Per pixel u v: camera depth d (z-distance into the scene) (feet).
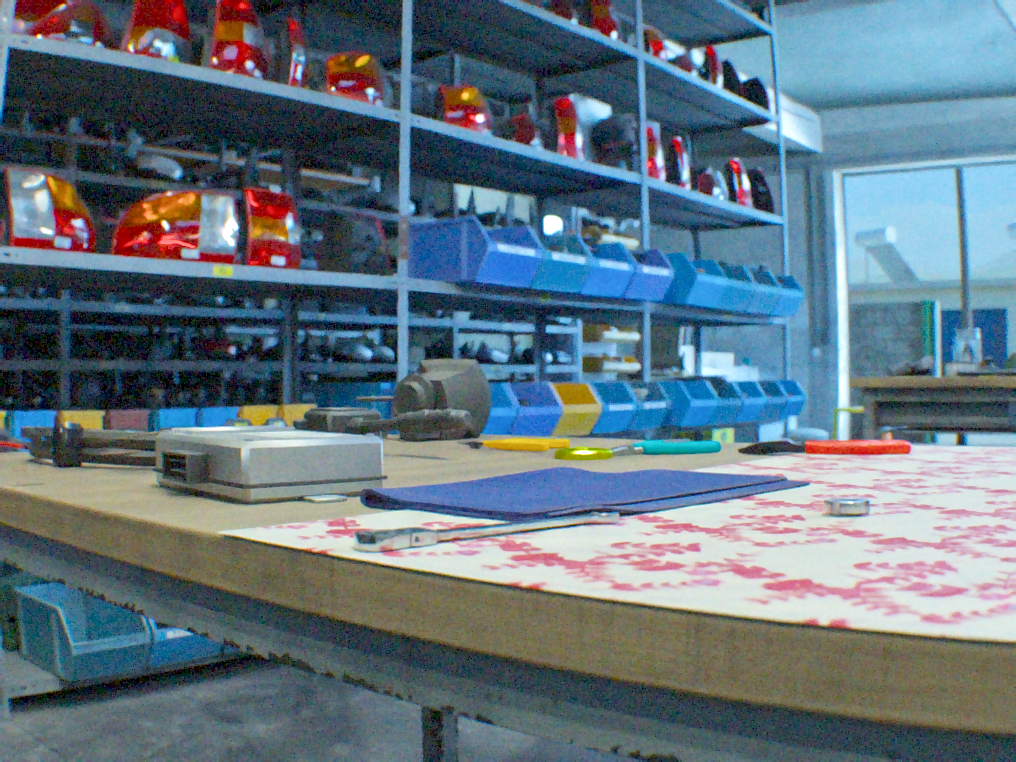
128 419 10.319
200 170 25.765
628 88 17.404
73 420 9.780
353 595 1.482
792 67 30.205
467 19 13.708
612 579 1.303
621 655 1.186
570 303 13.855
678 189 16.047
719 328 38.220
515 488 2.264
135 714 8.309
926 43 26.333
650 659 1.161
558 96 23.007
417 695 1.512
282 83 10.432
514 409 12.230
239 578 1.665
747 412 16.770
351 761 7.519
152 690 9.065
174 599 1.945
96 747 7.379
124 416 10.282
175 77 9.650
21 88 9.468
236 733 8.030
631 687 1.270
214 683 9.446
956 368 9.867
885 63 28.747
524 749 7.853
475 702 1.438
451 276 12.123
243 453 2.123
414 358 19.157
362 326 20.456
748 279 16.835
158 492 2.324
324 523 1.827
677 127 19.992
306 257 17.174
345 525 1.805
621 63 15.973
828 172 35.275
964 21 24.029
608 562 1.429
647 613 1.165
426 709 4.949
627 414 14.134
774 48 19.018
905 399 9.581
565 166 14.493
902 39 26.243
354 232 12.818
